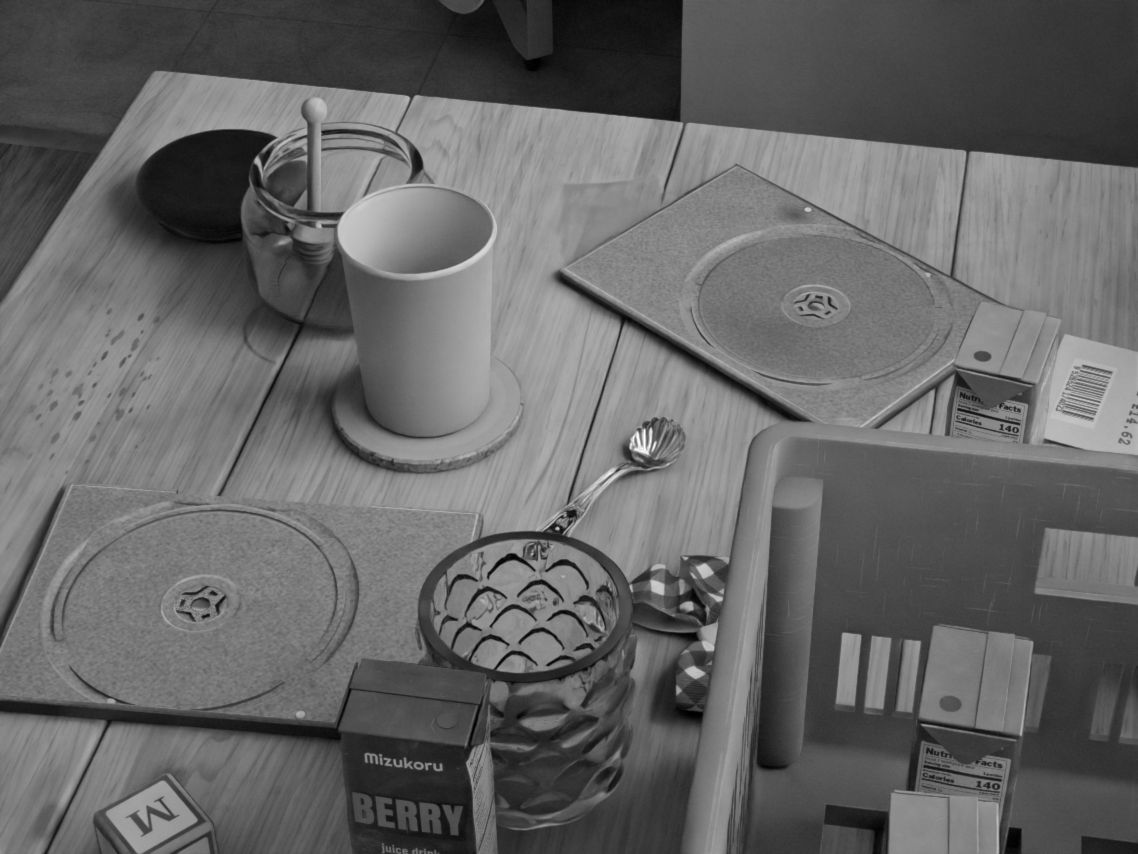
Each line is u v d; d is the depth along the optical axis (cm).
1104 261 114.5
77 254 116.3
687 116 222.3
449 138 124.1
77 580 96.9
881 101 216.6
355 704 75.9
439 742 74.6
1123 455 77.3
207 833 83.0
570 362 108.8
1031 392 88.9
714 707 68.7
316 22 279.3
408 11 281.0
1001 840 76.2
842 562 81.7
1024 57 210.4
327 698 91.3
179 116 126.2
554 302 112.5
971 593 81.6
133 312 112.4
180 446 104.5
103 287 114.1
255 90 128.2
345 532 98.8
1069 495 77.9
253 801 88.2
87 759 90.1
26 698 91.6
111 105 265.3
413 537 98.5
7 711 91.9
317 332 110.9
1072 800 86.0
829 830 86.6
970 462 77.7
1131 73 209.2
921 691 74.5
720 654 70.4
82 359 109.6
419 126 125.0
